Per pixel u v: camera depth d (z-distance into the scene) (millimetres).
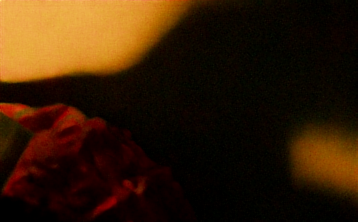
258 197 94
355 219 94
